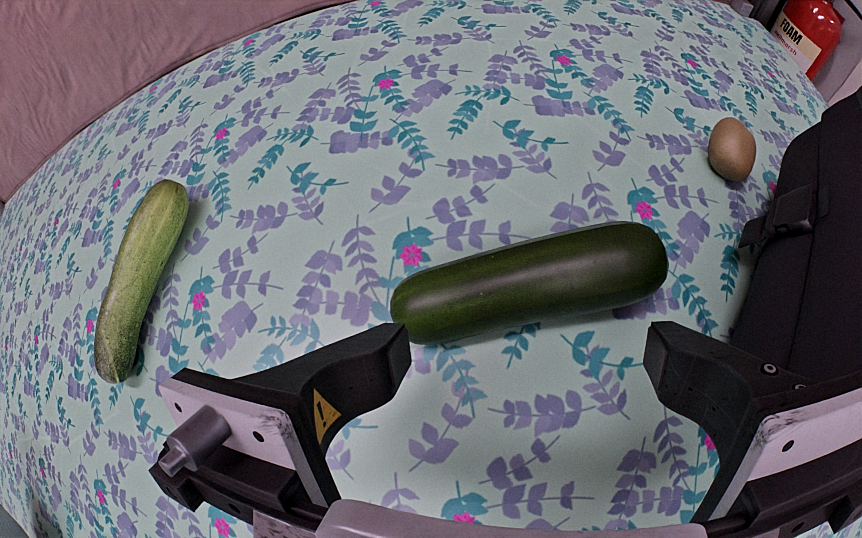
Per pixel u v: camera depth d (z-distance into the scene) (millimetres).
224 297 218
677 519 151
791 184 160
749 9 328
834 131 125
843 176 106
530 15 312
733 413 68
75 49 218
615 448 173
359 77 285
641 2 331
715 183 230
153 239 201
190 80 321
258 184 250
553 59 283
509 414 185
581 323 201
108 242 246
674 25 313
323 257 224
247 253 229
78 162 305
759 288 148
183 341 208
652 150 243
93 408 188
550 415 183
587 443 176
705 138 247
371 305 212
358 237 228
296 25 335
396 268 219
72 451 171
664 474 163
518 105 262
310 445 66
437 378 195
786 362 103
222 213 243
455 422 185
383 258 222
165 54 318
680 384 89
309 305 213
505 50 289
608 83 270
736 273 204
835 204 107
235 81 305
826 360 78
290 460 60
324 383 97
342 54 301
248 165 258
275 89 291
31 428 173
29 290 238
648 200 227
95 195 273
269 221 237
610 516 158
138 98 330
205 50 340
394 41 303
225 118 284
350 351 108
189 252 233
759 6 318
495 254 177
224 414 61
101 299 225
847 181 102
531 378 191
